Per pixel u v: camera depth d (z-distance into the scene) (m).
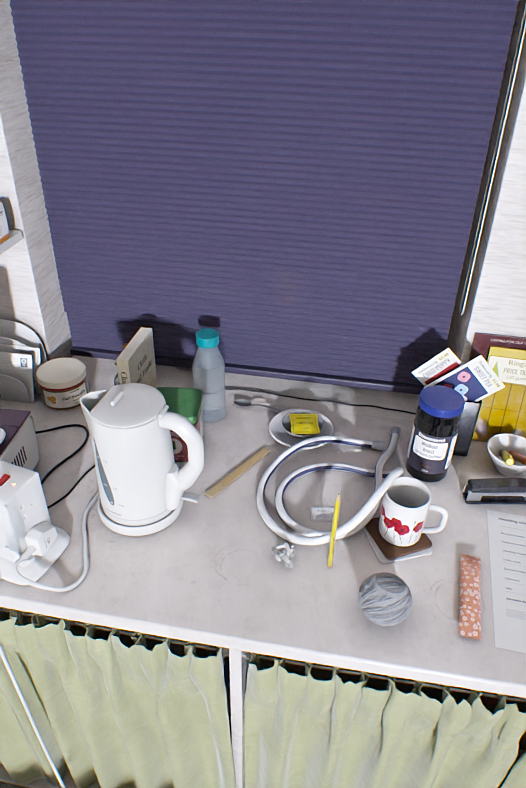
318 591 0.991
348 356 1.371
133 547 1.058
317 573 1.021
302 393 1.452
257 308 1.329
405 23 0.985
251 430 1.333
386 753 1.007
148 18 1.046
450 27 0.975
